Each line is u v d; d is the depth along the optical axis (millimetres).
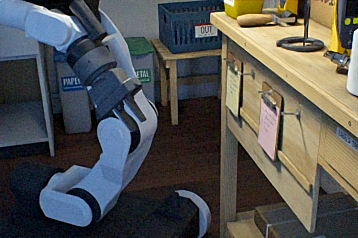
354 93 837
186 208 1771
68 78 2675
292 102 1061
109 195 1588
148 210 1824
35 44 2311
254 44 1143
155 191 2254
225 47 1447
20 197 1743
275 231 1545
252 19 1278
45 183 1708
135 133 1426
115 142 1428
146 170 2427
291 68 981
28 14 1056
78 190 1619
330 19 1245
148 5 2966
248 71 1301
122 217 1788
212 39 2759
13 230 1732
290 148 1100
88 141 2727
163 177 2364
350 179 859
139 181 2336
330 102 831
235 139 1573
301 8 1396
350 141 844
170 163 2484
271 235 1553
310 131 995
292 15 1286
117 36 1468
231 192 1652
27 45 2304
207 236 1951
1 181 2365
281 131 1137
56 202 1638
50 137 2534
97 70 1040
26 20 1059
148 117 1479
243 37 1204
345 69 970
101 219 1780
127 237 1683
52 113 2938
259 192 2227
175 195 1765
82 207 1604
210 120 2942
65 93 2708
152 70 2777
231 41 1406
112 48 1475
